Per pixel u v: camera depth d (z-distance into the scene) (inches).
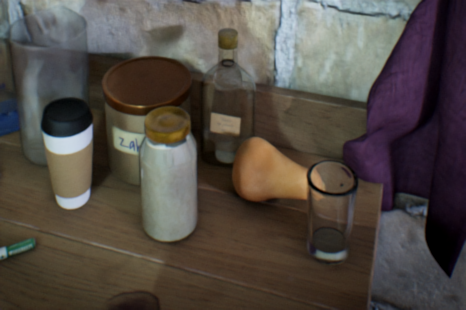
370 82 36.15
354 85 36.50
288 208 33.72
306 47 36.85
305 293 28.89
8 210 33.49
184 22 38.81
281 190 33.21
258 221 32.79
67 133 31.75
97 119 40.58
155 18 39.35
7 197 34.35
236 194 34.57
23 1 42.15
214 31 38.36
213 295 28.82
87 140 32.68
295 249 31.15
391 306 39.88
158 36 39.61
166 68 37.01
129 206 33.74
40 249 31.19
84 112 32.55
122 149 34.78
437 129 35.55
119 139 34.71
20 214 33.24
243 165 32.84
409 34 31.93
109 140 35.64
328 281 29.47
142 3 39.39
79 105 33.26
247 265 30.29
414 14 31.80
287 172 33.23
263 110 37.71
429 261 38.11
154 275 29.80
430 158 36.17
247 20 37.46
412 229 37.93
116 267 30.22
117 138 34.80
